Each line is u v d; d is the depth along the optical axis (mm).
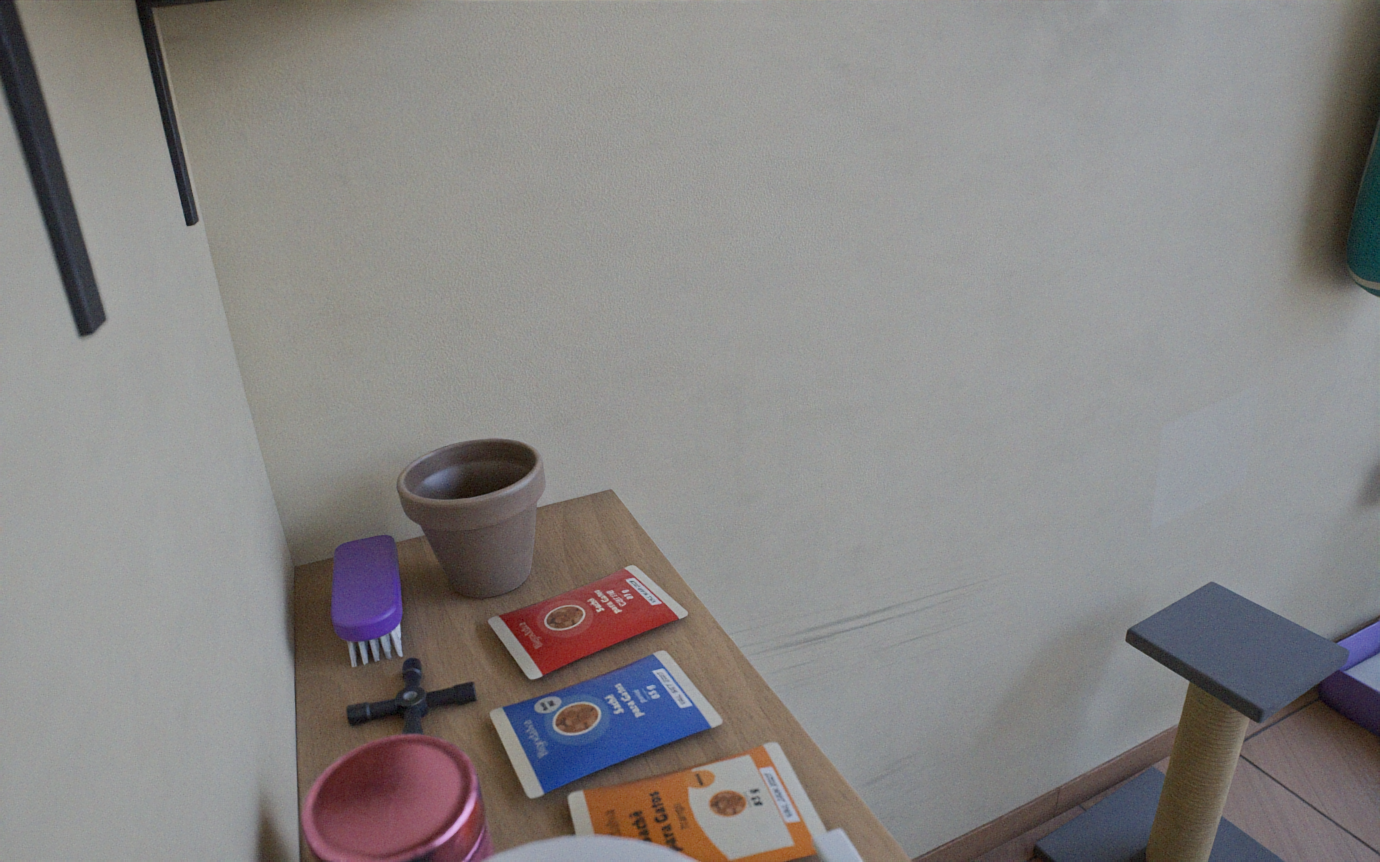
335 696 567
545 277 737
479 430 759
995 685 1162
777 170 785
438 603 666
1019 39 836
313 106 624
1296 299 1157
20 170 257
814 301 845
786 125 773
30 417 230
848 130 798
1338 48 1025
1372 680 1491
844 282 851
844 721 1064
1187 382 1114
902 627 1046
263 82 605
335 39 614
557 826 454
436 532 633
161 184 484
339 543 743
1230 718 1051
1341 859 1212
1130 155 943
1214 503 1235
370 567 643
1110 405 1064
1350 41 1029
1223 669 998
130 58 453
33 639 201
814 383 876
